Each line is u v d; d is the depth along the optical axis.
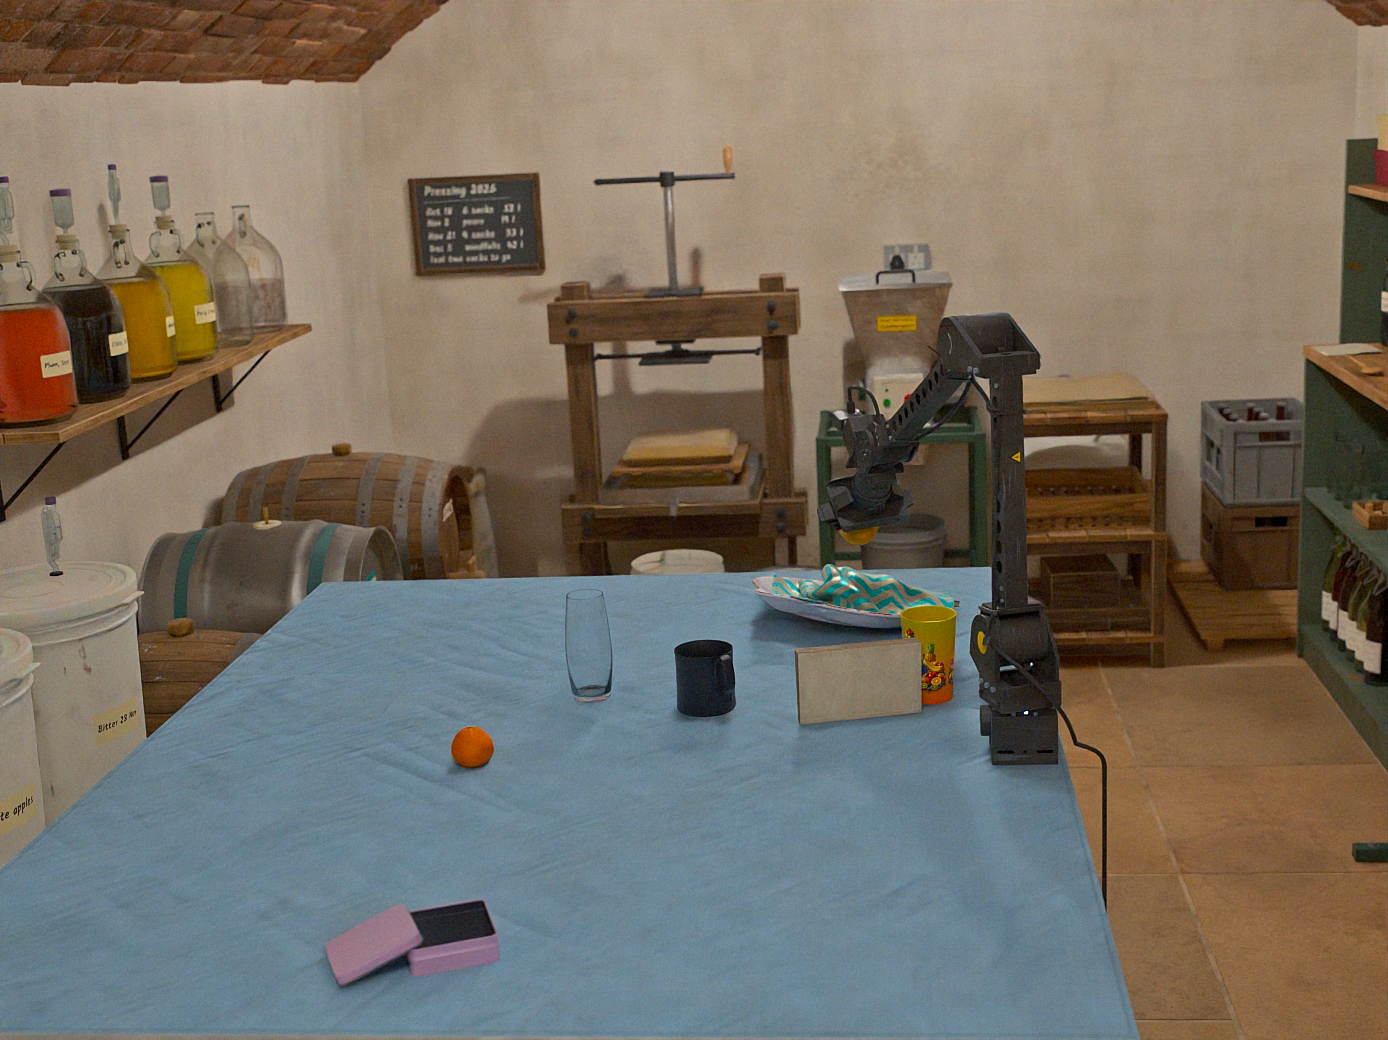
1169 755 4.362
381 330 5.984
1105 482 5.305
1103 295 5.727
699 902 1.935
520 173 5.789
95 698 2.743
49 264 3.609
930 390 2.504
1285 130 5.550
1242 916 3.520
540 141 5.780
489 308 5.930
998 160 5.656
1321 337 5.693
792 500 5.513
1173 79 5.546
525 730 2.491
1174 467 5.840
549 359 5.953
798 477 5.969
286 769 2.392
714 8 5.626
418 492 4.300
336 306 5.499
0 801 2.418
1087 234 5.685
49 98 3.629
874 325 5.351
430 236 5.874
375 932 1.840
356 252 5.724
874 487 2.717
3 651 2.471
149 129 4.124
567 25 5.682
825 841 2.074
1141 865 3.769
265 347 4.223
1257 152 5.574
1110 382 5.125
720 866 2.022
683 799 2.219
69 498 3.668
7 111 3.452
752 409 5.928
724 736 2.427
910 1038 1.638
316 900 1.990
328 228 5.441
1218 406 5.688
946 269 5.755
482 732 2.364
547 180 5.808
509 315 5.929
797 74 5.651
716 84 5.682
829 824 2.121
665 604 3.067
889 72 5.622
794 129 5.693
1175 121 5.575
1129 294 5.718
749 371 5.898
